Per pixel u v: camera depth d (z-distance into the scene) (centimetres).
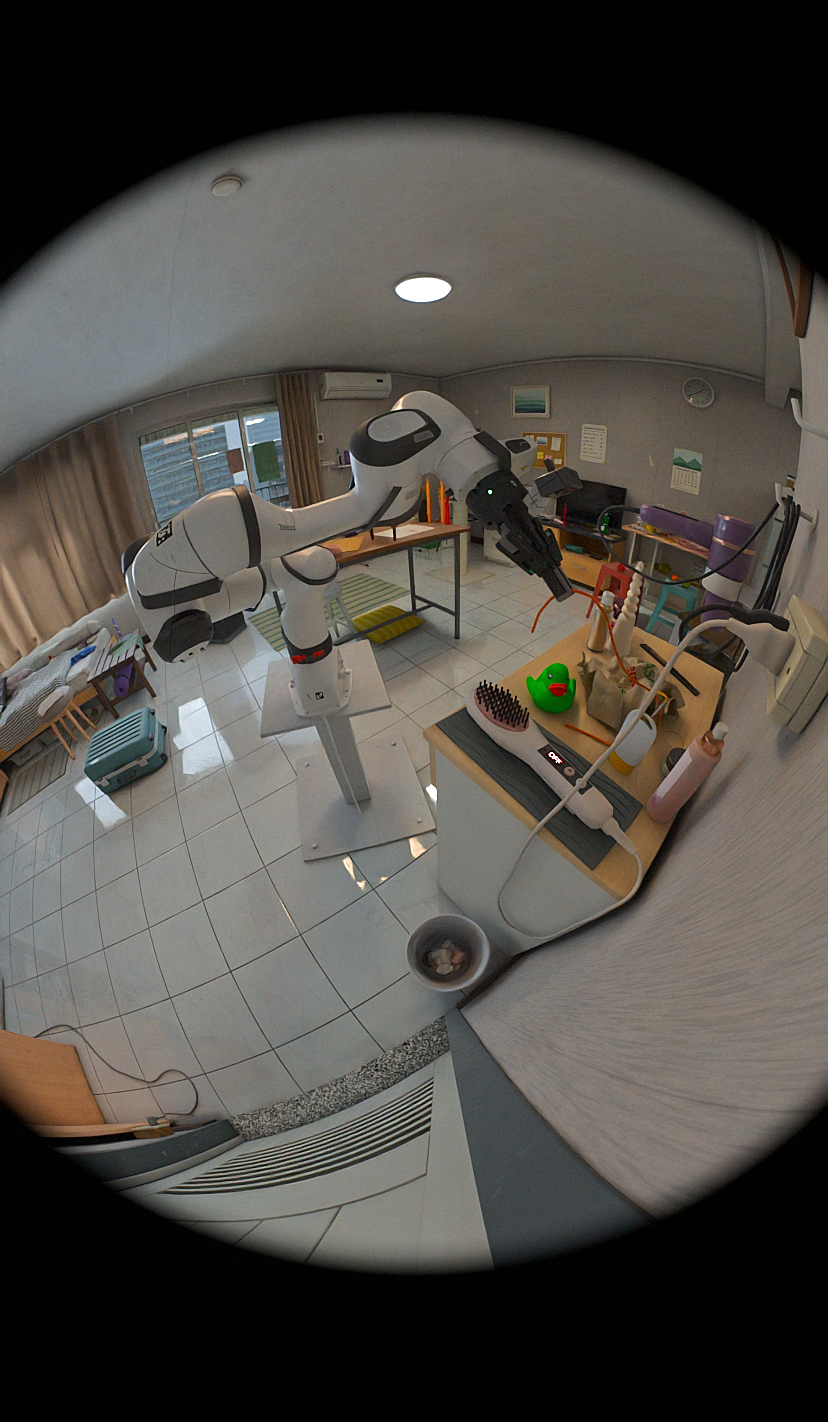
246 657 214.9
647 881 29.9
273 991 66.6
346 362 210.5
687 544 170.3
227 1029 53.0
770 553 114.3
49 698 124.5
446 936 82.1
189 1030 48.9
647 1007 9.5
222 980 66.4
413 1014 63.2
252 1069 43.6
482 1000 50.9
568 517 271.2
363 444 30.3
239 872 98.9
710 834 20.8
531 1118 5.8
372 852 106.7
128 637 184.4
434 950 71.8
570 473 27.1
